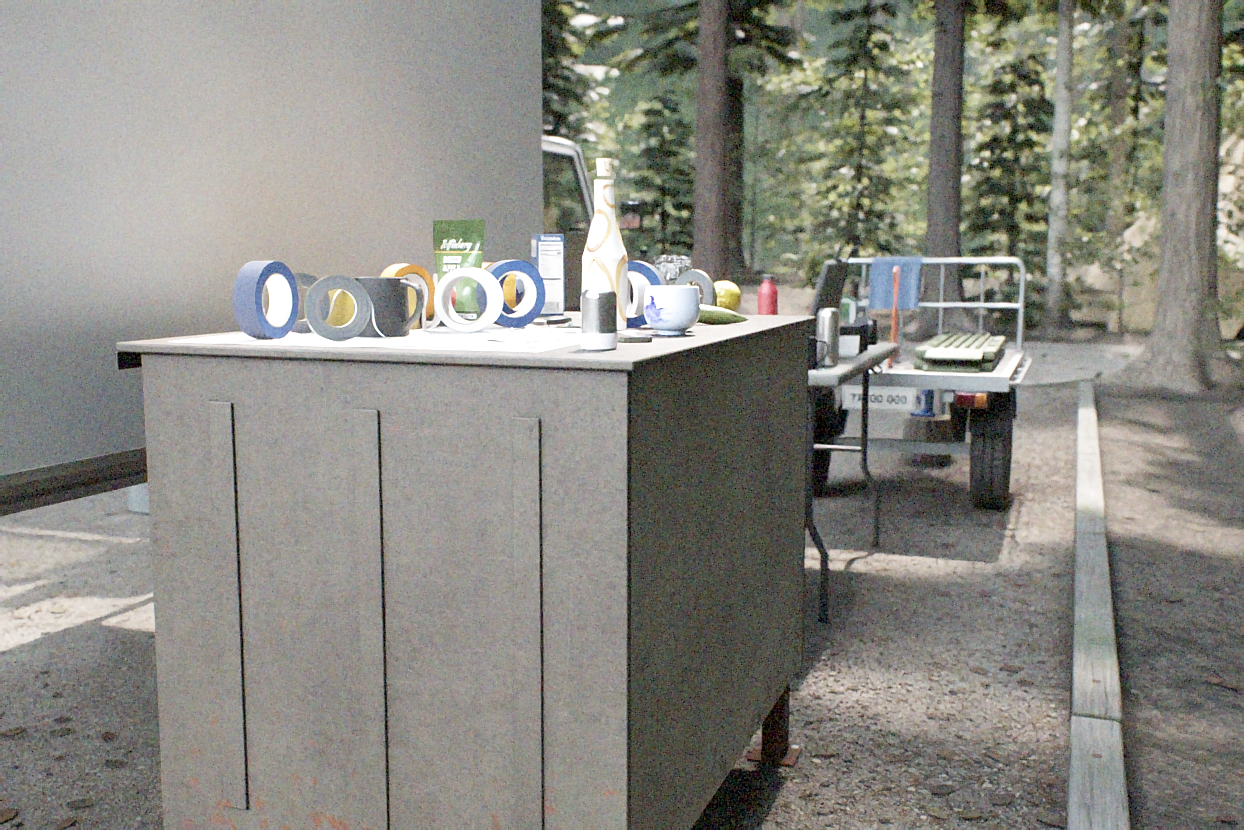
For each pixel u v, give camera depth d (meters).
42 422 1.863
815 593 3.883
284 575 1.738
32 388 1.843
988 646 3.365
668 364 1.664
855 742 2.702
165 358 1.765
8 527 4.834
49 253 1.860
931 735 2.746
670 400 1.679
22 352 1.824
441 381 1.609
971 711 2.890
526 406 1.569
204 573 1.788
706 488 1.867
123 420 2.011
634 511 1.561
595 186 2.026
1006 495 5.040
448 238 2.203
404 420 1.636
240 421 1.732
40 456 1.863
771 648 2.335
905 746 2.684
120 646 3.361
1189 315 9.494
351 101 2.545
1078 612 3.303
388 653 1.691
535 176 3.338
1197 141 9.792
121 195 1.984
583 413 1.542
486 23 3.049
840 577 4.063
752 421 2.116
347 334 1.797
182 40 2.093
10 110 1.786
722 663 2.002
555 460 1.564
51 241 1.862
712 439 1.885
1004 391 4.572
